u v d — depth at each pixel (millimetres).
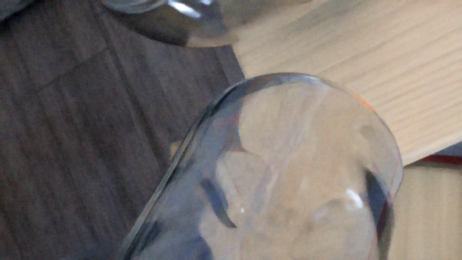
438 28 391
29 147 1651
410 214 546
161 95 1513
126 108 1547
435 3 390
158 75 1511
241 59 435
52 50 1602
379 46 404
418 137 401
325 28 414
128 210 1570
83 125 1591
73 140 1605
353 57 410
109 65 1552
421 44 395
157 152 1530
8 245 1703
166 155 1523
